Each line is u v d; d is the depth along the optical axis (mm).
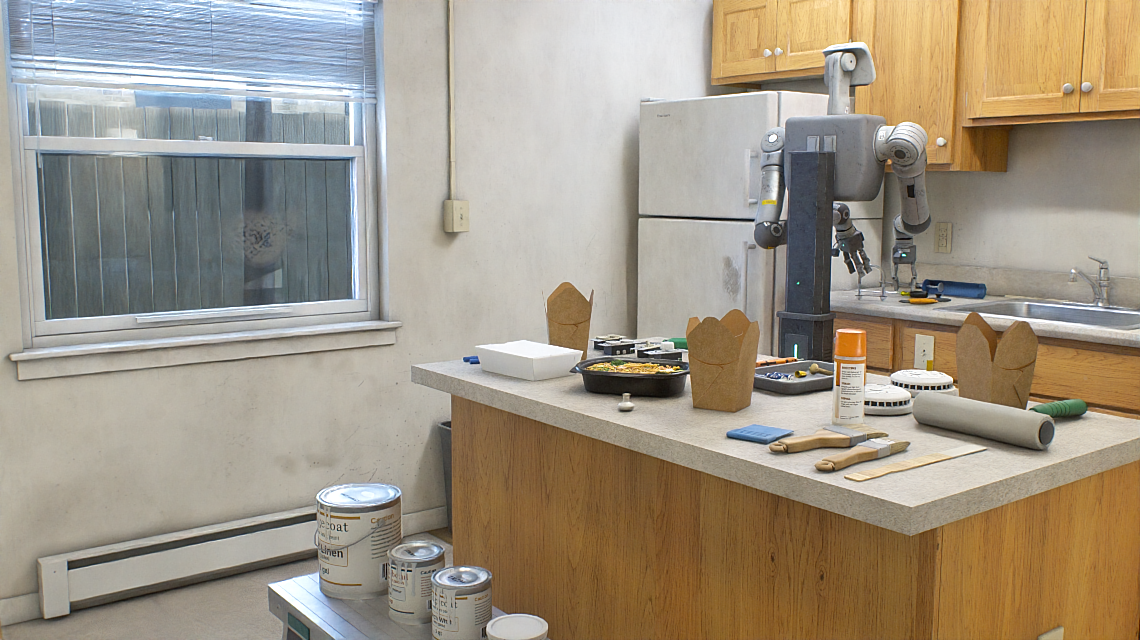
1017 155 3795
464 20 3873
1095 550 1674
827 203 3220
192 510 3437
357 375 3752
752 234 3849
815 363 2241
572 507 2040
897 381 2018
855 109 3976
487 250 4037
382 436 3839
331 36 3596
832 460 1480
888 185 4241
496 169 4025
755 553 1657
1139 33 3123
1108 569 1709
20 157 3091
